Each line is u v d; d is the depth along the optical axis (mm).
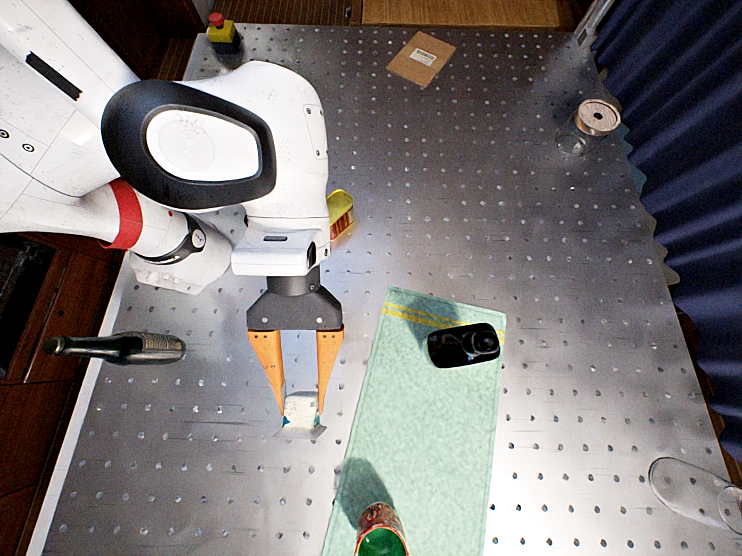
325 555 463
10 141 268
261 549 468
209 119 185
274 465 506
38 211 315
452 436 520
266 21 2255
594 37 834
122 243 417
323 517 482
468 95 797
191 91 185
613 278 630
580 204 686
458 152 733
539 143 745
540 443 521
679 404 544
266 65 215
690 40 618
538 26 973
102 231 380
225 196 209
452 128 758
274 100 219
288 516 482
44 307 1215
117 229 392
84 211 358
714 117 564
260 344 319
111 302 601
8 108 256
